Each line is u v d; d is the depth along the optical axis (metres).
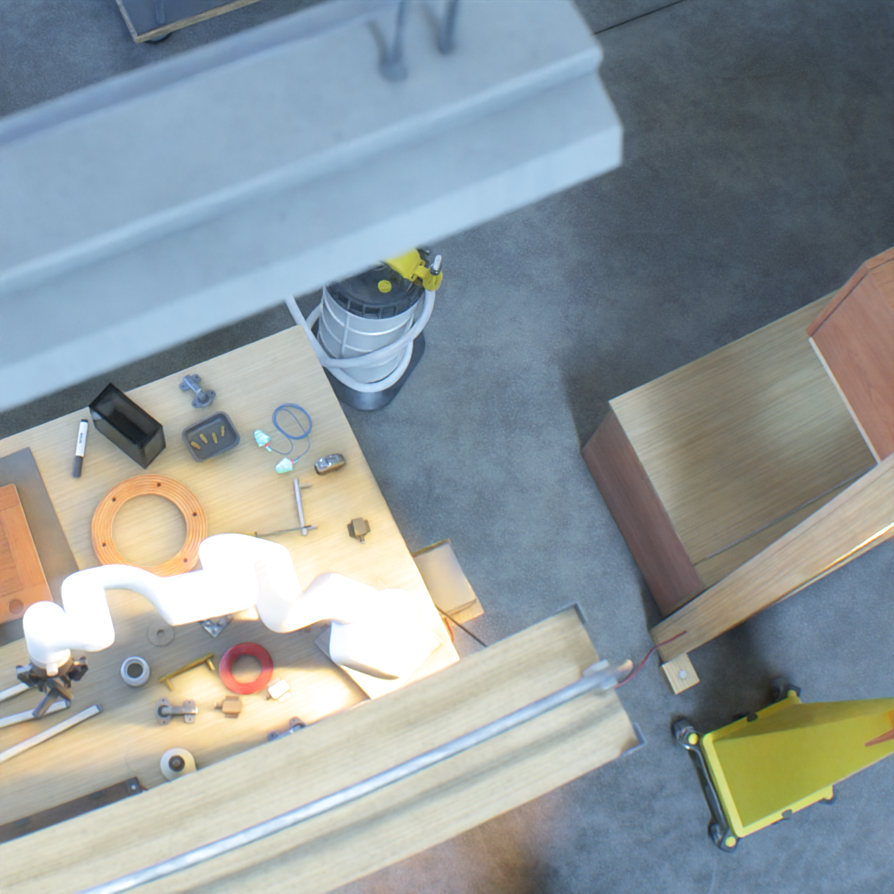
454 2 1.071
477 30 1.143
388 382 3.985
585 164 1.155
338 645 2.473
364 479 3.030
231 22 4.691
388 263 3.448
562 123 1.142
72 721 2.788
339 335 3.775
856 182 4.297
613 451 3.660
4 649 2.879
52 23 4.721
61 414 4.053
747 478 3.453
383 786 1.755
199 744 2.766
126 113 1.119
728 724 3.426
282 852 1.800
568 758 1.840
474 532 3.827
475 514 3.852
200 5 4.508
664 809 3.407
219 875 1.787
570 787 3.461
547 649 1.920
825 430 3.500
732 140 4.394
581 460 3.911
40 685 2.480
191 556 2.943
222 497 3.025
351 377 3.986
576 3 4.675
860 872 3.250
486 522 3.839
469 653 3.661
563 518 3.831
